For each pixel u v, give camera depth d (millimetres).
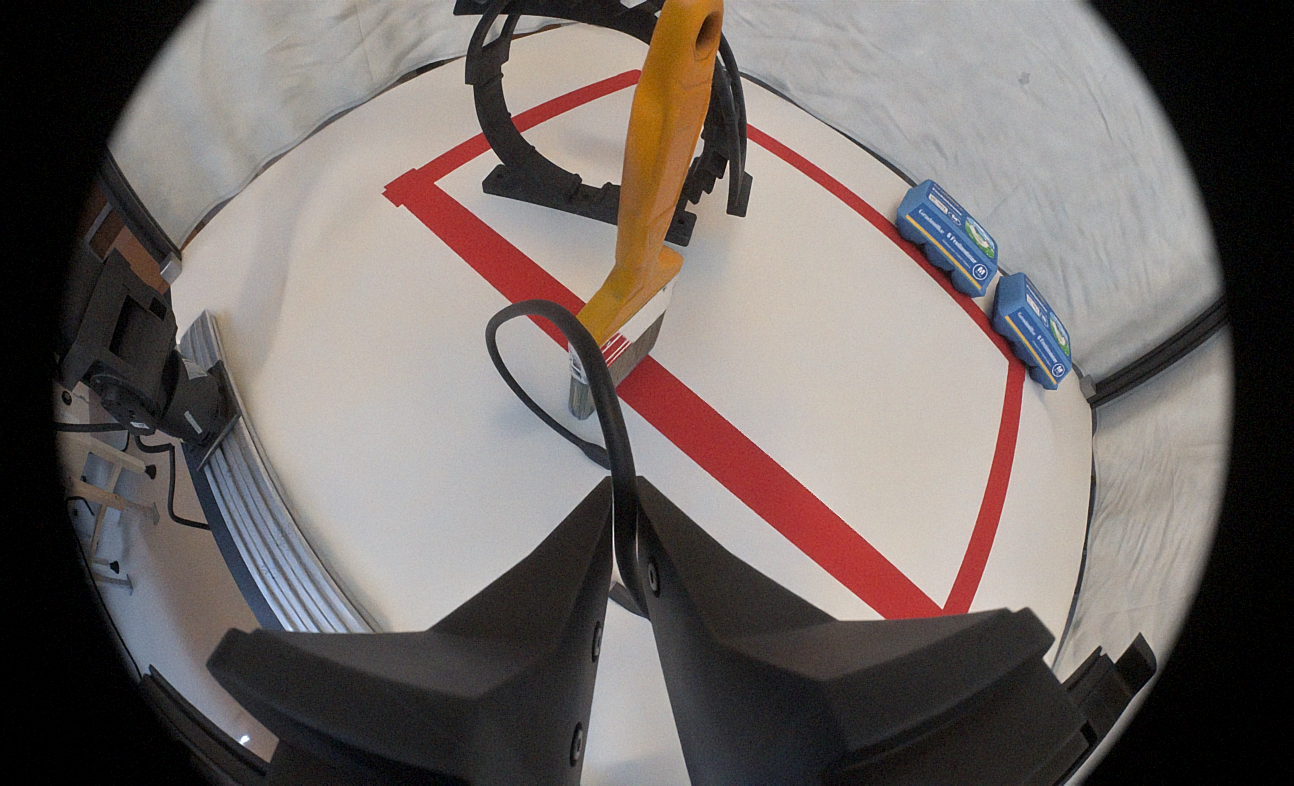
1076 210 287
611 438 84
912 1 257
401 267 286
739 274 331
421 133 361
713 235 345
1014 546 270
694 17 65
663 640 64
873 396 305
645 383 278
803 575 241
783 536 250
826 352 314
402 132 360
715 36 76
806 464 273
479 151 354
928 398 316
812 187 409
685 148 110
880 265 375
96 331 51
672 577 57
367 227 298
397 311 271
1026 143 293
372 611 189
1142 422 253
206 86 150
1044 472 313
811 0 356
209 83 152
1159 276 191
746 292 324
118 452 501
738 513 252
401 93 400
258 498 179
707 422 274
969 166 391
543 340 280
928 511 272
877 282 362
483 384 260
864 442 287
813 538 252
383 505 217
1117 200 216
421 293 280
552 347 278
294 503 202
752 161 408
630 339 216
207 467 174
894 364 323
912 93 375
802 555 246
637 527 89
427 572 207
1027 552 269
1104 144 182
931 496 278
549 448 251
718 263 332
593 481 247
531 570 53
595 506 76
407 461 232
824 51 410
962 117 350
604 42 519
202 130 186
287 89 268
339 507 210
